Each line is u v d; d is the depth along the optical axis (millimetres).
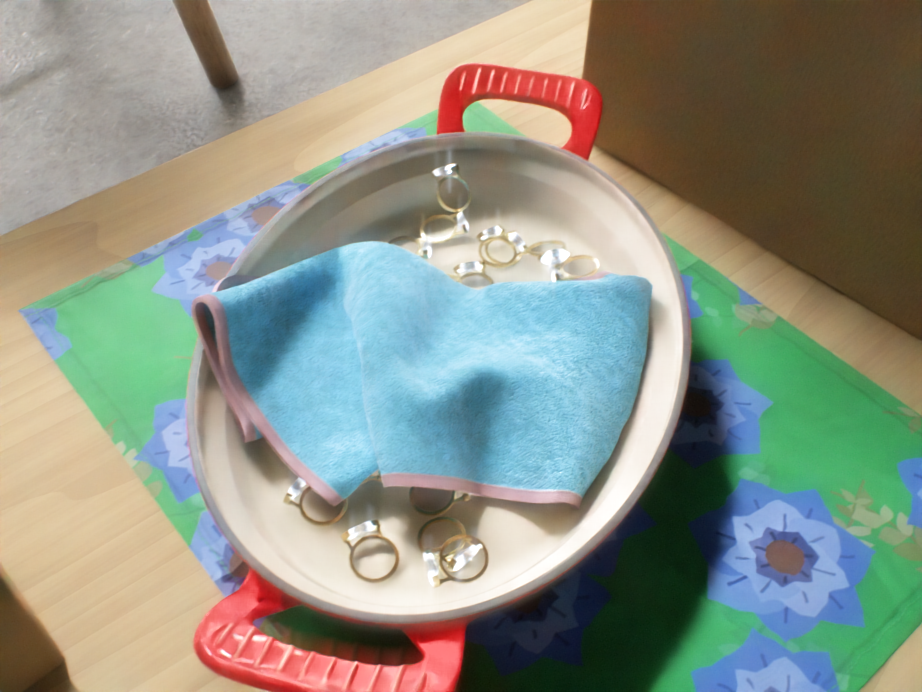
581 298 426
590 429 395
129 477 409
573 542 359
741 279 492
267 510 389
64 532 391
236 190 532
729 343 462
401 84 601
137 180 537
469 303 447
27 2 984
